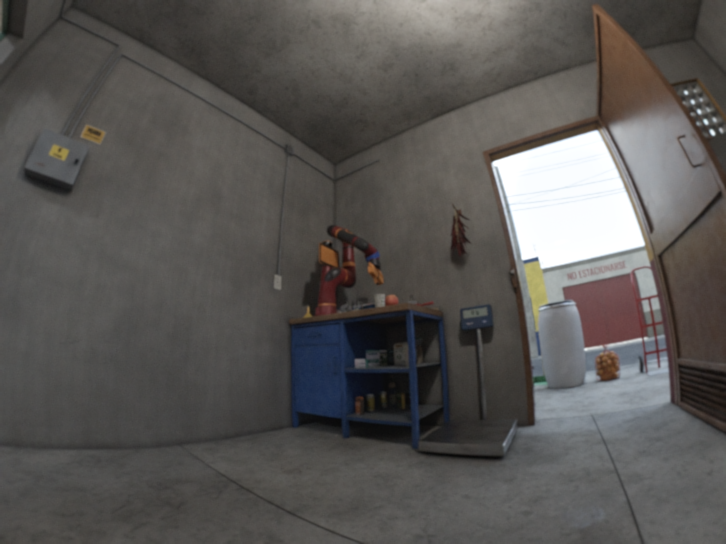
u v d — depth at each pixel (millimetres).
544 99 1932
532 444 1208
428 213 2388
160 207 1569
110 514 507
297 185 2680
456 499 808
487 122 2222
